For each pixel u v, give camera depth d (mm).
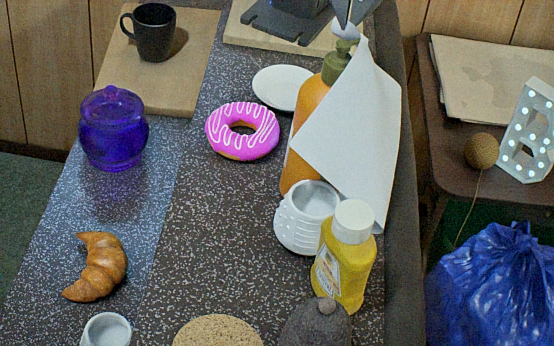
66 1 1993
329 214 754
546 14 1707
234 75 1075
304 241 765
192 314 732
